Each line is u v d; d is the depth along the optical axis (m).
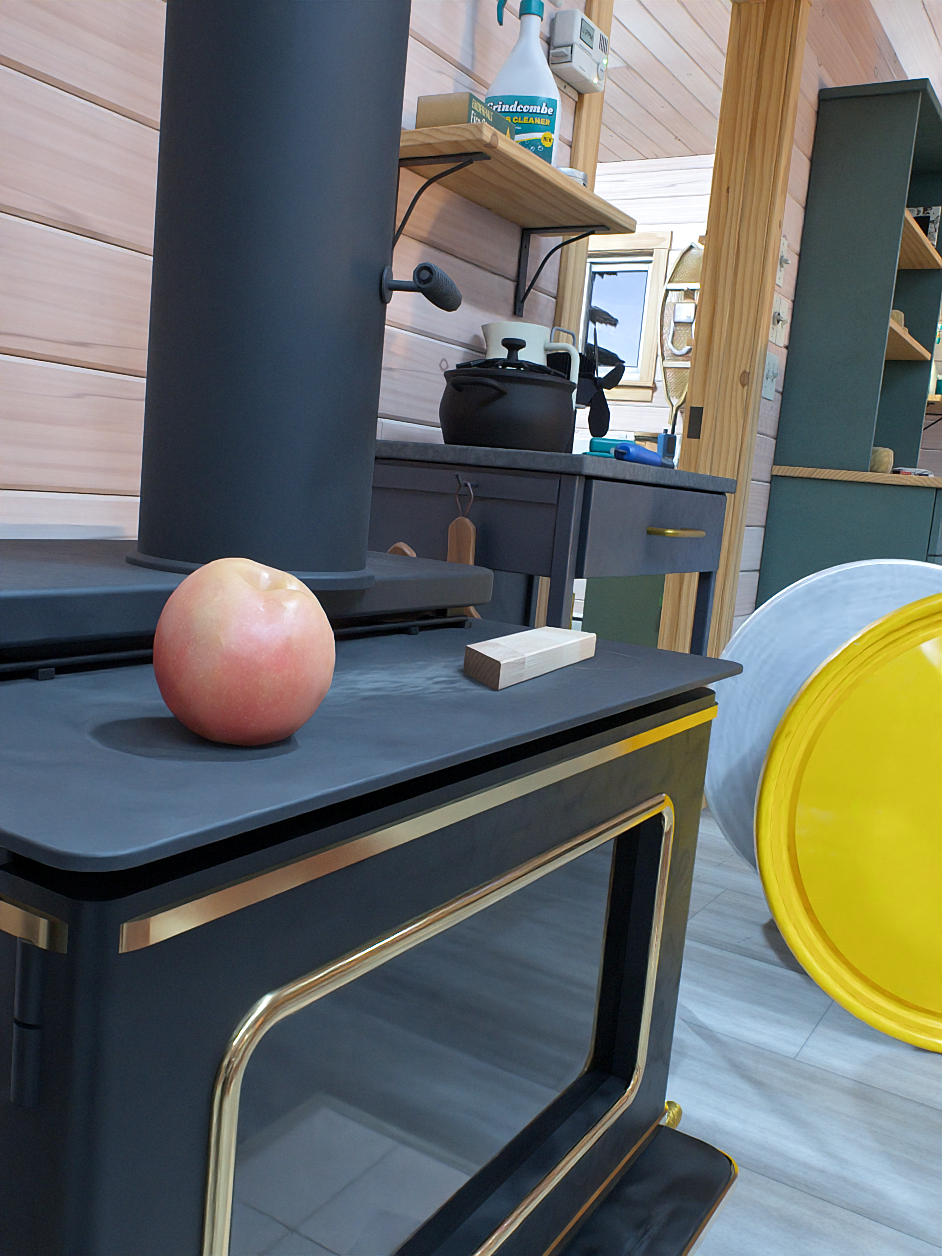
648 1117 0.870
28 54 0.945
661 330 5.003
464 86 1.497
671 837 0.802
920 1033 1.629
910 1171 1.330
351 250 0.677
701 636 1.679
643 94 4.303
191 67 0.653
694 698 0.826
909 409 3.405
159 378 0.686
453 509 1.318
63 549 0.762
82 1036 0.359
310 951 0.451
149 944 0.369
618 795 0.716
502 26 1.554
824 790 1.589
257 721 0.454
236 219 0.650
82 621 0.572
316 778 0.436
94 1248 0.372
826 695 1.579
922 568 2.061
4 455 0.981
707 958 1.899
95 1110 0.364
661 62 3.987
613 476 1.280
